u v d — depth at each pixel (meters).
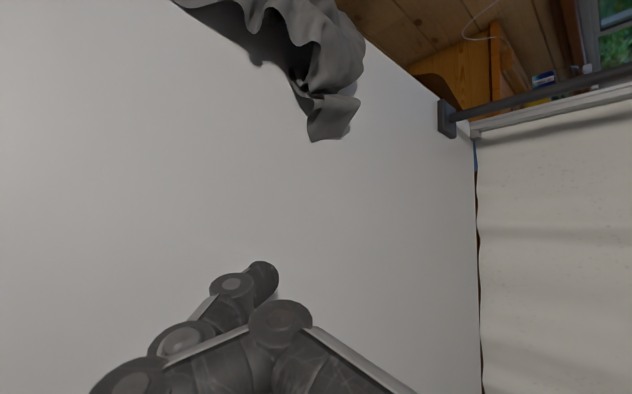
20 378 0.136
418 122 0.443
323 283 0.279
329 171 0.295
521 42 1.105
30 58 0.146
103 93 0.166
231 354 0.062
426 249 0.434
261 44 0.246
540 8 0.943
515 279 0.543
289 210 0.256
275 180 0.247
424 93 0.465
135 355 0.168
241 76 0.230
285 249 0.250
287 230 0.253
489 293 0.579
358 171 0.329
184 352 0.063
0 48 0.138
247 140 0.230
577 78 0.371
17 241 0.138
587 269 0.468
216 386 0.057
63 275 0.149
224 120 0.218
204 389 0.056
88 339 0.154
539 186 0.529
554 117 0.522
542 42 1.098
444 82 1.412
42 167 0.146
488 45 1.032
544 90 0.396
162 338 0.090
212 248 0.205
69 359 0.148
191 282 0.193
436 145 0.485
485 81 1.023
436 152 0.483
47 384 0.142
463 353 0.507
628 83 0.434
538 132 0.540
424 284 0.423
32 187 0.143
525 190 0.546
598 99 0.458
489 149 0.606
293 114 0.266
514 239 0.560
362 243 0.326
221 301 0.108
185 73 0.199
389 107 0.386
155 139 0.183
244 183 0.226
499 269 0.563
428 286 0.431
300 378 0.059
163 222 0.184
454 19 1.011
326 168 0.292
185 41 0.201
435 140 0.483
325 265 0.282
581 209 0.484
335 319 0.287
